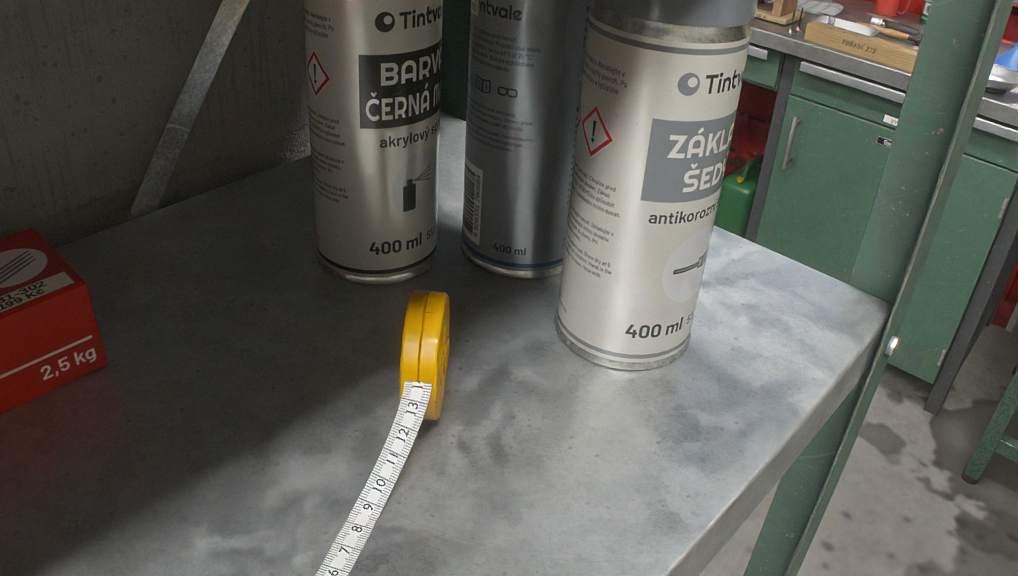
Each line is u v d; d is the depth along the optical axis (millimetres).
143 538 268
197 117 483
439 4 356
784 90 2097
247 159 527
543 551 275
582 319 359
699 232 332
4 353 304
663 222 321
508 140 381
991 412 2165
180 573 257
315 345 365
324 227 402
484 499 294
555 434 325
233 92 495
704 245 340
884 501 1877
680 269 337
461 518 286
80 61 413
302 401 333
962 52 350
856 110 1960
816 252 2183
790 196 2177
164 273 407
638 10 282
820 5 2300
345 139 367
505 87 368
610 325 351
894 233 405
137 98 448
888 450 2026
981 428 2106
